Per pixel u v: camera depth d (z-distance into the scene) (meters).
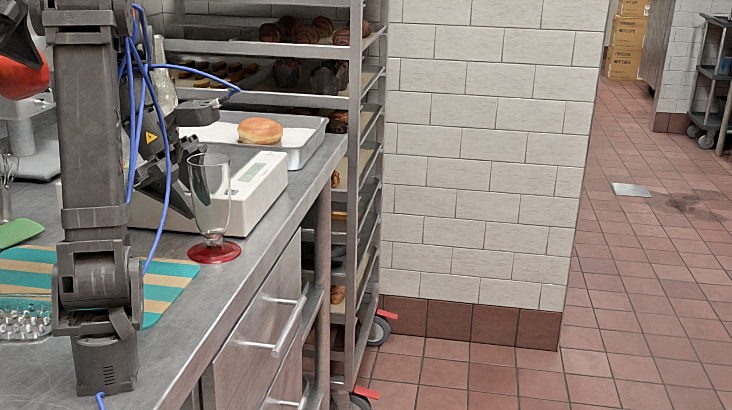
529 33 2.020
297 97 1.646
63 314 0.673
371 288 2.293
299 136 1.483
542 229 2.230
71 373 0.707
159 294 0.856
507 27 2.026
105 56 0.646
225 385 0.861
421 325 2.432
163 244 1.003
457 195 2.236
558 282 2.287
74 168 0.647
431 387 2.178
